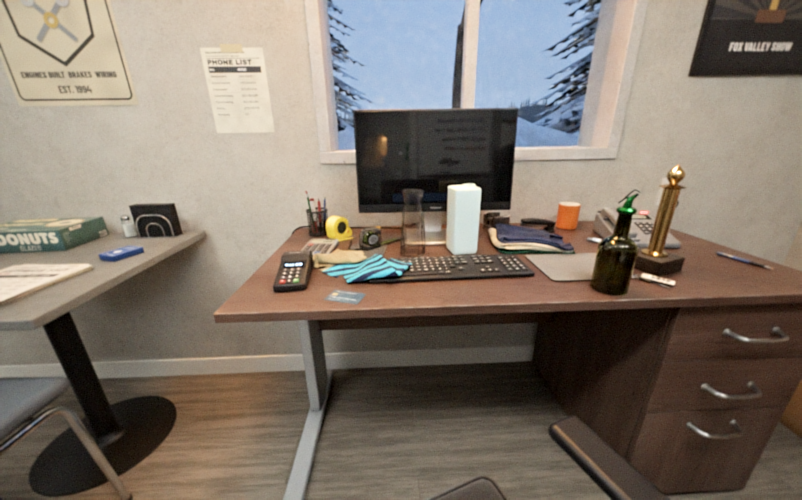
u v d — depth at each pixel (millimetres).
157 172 1265
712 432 923
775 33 1176
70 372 1104
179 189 1291
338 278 864
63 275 874
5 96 1152
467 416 1335
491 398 1425
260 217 1345
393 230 1295
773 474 1093
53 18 1077
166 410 1373
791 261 1499
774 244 1493
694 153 1330
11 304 752
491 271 859
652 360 857
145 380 1561
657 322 837
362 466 1139
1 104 1160
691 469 975
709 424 911
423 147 1067
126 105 1179
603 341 1056
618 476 426
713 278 831
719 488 1013
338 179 1304
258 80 1168
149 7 1080
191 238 1240
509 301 732
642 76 1220
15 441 750
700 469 977
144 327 1502
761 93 1260
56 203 1289
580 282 820
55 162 1236
